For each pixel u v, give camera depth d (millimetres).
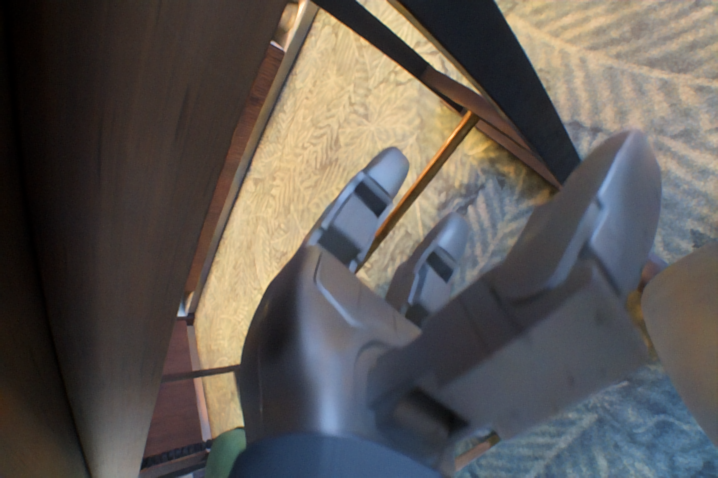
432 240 165
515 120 301
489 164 791
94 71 90
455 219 170
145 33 89
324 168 1434
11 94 84
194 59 102
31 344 132
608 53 573
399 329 105
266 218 1914
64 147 102
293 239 1610
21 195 105
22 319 118
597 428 543
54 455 184
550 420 614
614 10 563
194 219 157
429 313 140
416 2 170
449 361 55
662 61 500
